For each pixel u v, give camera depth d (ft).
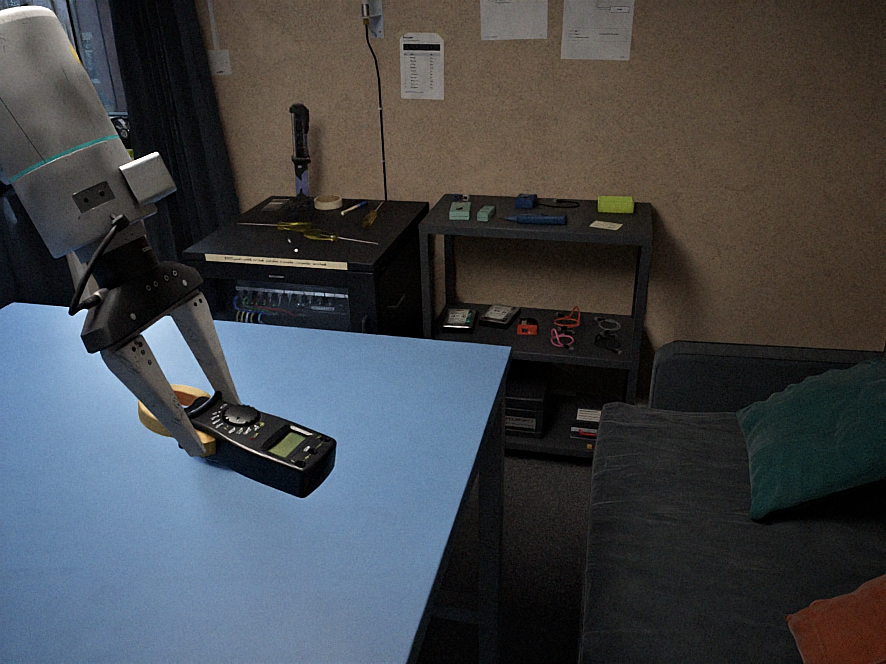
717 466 5.971
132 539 3.126
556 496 7.836
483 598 5.455
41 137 1.844
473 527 7.437
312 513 3.255
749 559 4.995
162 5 7.624
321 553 3.025
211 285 7.171
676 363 6.771
